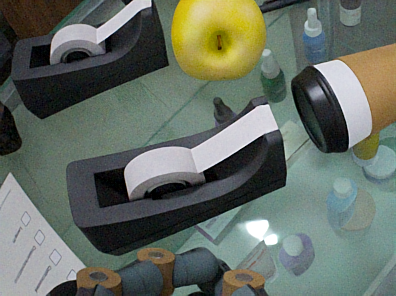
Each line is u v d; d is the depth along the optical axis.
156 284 0.126
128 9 0.336
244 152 0.286
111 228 0.255
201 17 0.304
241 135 0.273
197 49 0.314
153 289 0.125
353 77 0.287
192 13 0.305
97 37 0.341
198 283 0.144
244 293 0.138
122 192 0.291
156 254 0.137
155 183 0.265
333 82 0.282
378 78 0.289
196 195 0.277
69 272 0.287
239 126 0.276
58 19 1.571
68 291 0.210
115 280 0.111
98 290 0.101
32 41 0.334
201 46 0.314
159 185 0.269
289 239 0.592
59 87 0.335
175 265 0.137
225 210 0.304
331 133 0.282
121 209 0.260
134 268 0.123
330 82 0.282
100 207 0.257
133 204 0.264
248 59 0.329
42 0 1.440
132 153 0.285
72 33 0.325
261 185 0.290
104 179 0.279
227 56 0.325
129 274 0.118
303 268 0.678
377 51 0.306
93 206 0.254
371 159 0.556
